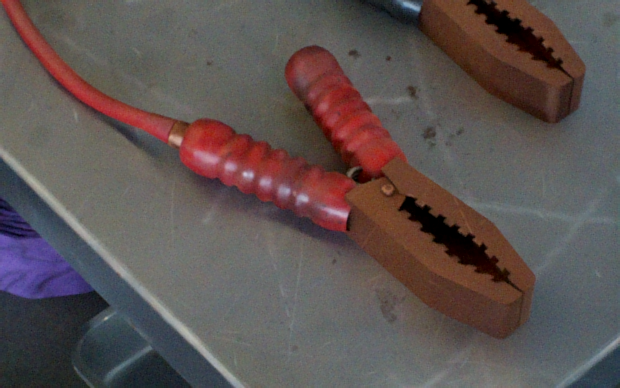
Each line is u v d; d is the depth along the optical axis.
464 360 0.591
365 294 0.607
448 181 0.638
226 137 0.625
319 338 0.595
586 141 0.652
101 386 0.893
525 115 0.659
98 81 0.665
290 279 0.610
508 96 0.660
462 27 0.659
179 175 0.637
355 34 0.683
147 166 0.640
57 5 0.689
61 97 0.659
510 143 0.650
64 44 0.676
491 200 0.634
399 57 0.676
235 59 0.673
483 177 0.640
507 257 0.594
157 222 0.624
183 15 0.687
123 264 0.612
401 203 0.608
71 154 0.642
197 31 0.682
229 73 0.669
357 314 0.601
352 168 0.621
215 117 0.655
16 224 0.943
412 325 0.599
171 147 0.645
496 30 0.660
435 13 0.669
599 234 0.625
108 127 0.651
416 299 0.606
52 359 0.951
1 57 0.671
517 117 0.658
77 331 0.914
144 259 0.614
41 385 0.941
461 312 0.597
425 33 0.683
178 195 0.632
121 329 0.931
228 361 0.588
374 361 0.590
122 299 0.623
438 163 0.644
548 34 0.658
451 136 0.652
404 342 0.595
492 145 0.650
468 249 0.618
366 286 0.609
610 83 0.670
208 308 0.602
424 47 0.679
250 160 0.618
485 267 0.613
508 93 0.659
